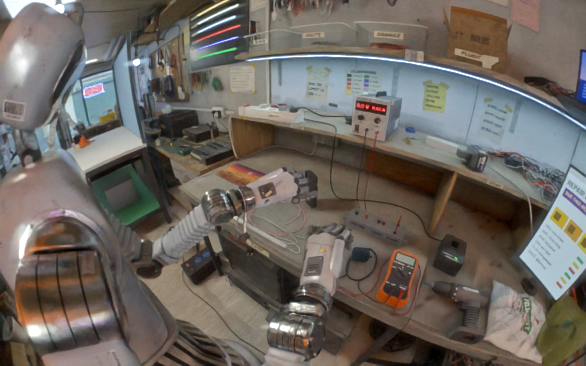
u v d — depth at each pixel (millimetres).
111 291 102
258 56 916
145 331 226
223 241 1124
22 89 52
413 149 659
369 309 498
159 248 452
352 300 523
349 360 930
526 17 313
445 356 519
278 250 665
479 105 663
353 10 780
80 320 68
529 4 262
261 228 747
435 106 794
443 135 829
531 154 571
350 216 757
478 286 492
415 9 622
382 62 842
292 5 905
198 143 1568
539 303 348
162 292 1227
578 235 222
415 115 872
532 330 258
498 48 385
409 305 480
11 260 54
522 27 357
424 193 975
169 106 2280
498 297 404
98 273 99
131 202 1755
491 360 293
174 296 1219
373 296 517
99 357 67
